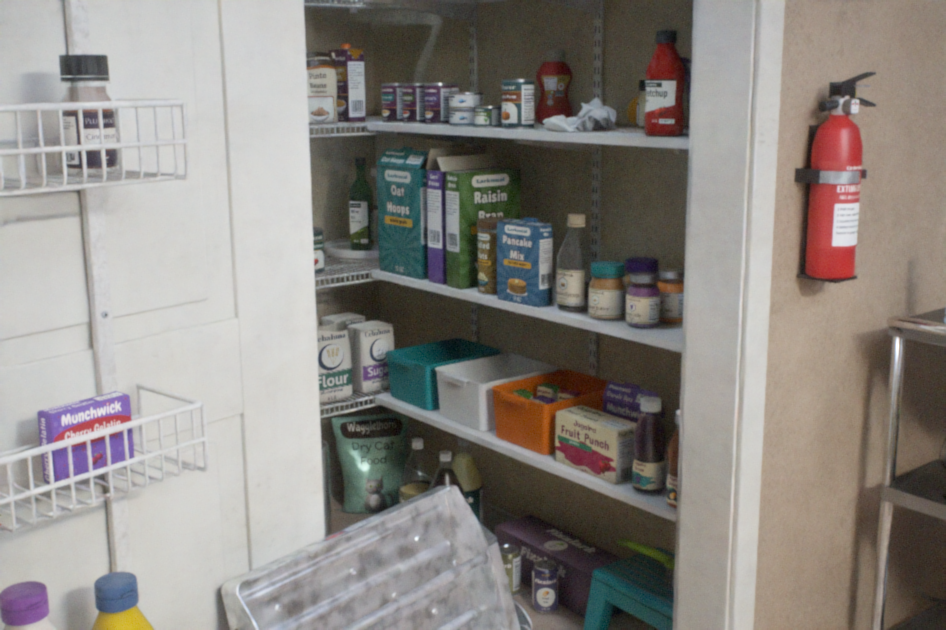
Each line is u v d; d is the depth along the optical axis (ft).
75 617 3.601
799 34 6.285
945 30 7.266
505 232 8.368
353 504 11.086
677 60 7.011
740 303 6.345
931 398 7.949
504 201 9.051
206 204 3.813
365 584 4.538
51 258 3.372
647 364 8.737
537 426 8.496
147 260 3.641
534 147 9.416
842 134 6.275
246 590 4.100
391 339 10.324
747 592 6.775
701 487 6.772
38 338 3.386
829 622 7.551
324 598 4.374
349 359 10.005
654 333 7.402
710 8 6.216
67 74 3.079
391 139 11.058
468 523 4.929
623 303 7.792
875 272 7.202
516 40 9.405
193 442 3.385
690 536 6.901
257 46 3.869
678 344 7.147
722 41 6.183
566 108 8.802
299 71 4.033
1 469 3.322
